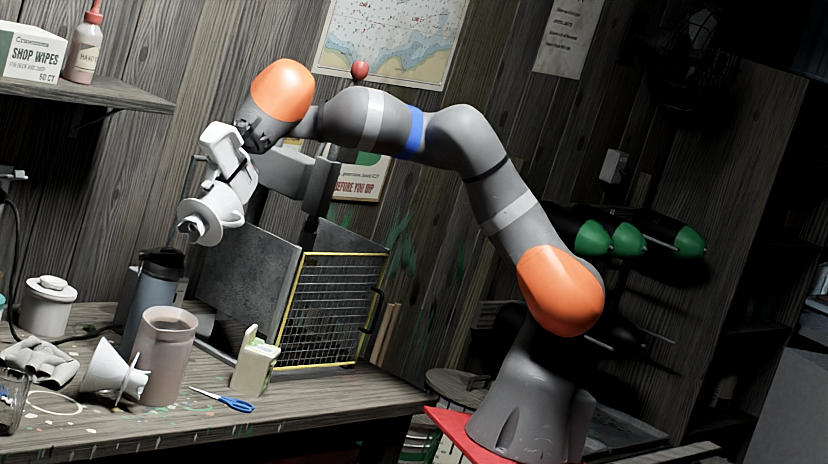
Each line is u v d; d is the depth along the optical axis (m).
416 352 4.722
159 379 2.914
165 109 3.189
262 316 3.279
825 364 5.511
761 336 6.168
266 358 3.158
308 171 3.398
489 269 4.797
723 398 5.965
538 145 4.871
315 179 3.396
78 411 2.786
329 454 3.398
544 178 4.976
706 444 0.930
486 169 3.198
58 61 2.965
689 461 0.891
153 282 3.068
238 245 3.325
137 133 3.434
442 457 4.314
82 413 2.783
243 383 3.172
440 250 4.628
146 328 2.897
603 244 4.665
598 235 4.669
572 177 5.126
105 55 3.277
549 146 4.929
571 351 3.318
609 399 5.712
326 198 3.401
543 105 4.809
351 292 3.558
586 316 3.187
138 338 2.920
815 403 5.430
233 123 3.119
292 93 3.134
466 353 4.868
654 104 5.418
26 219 3.261
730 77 5.475
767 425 5.614
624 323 5.146
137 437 2.761
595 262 5.485
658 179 5.659
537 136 4.846
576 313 3.177
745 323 5.859
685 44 4.953
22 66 2.906
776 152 5.367
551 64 4.756
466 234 4.712
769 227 5.683
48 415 2.723
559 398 3.270
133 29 3.315
